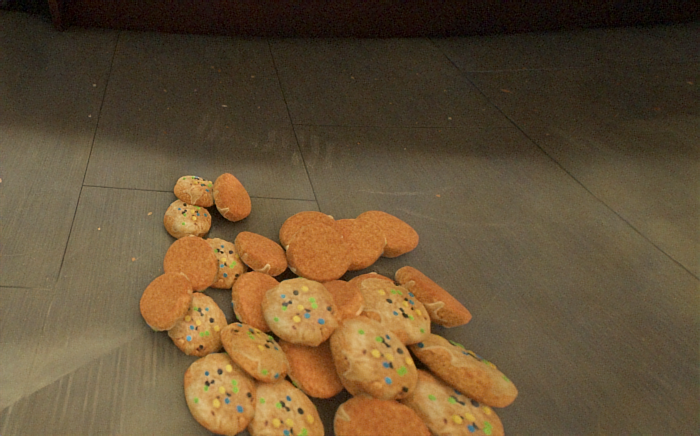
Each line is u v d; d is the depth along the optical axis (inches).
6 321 12.04
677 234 15.54
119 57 24.12
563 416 11.15
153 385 10.89
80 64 23.28
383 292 11.23
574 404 11.38
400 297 11.25
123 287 13.00
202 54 24.83
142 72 23.04
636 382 11.91
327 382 10.49
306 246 12.32
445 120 20.33
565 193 16.87
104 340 11.71
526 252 14.77
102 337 11.78
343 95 21.91
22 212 15.12
